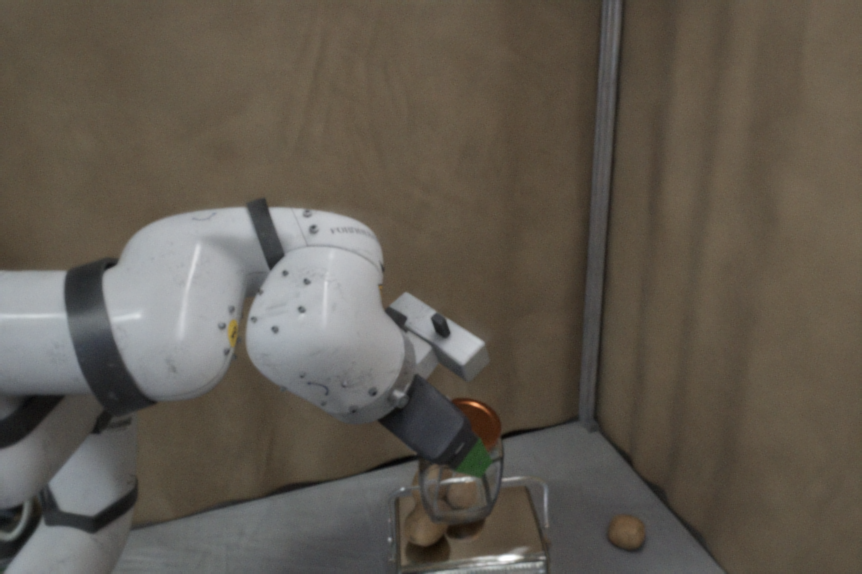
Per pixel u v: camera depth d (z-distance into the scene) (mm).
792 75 603
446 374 1022
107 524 578
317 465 1014
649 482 1072
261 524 949
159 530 949
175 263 376
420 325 471
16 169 727
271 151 802
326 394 376
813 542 683
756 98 659
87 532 567
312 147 810
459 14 803
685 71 749
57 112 714
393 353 398
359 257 391
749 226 696
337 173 835
